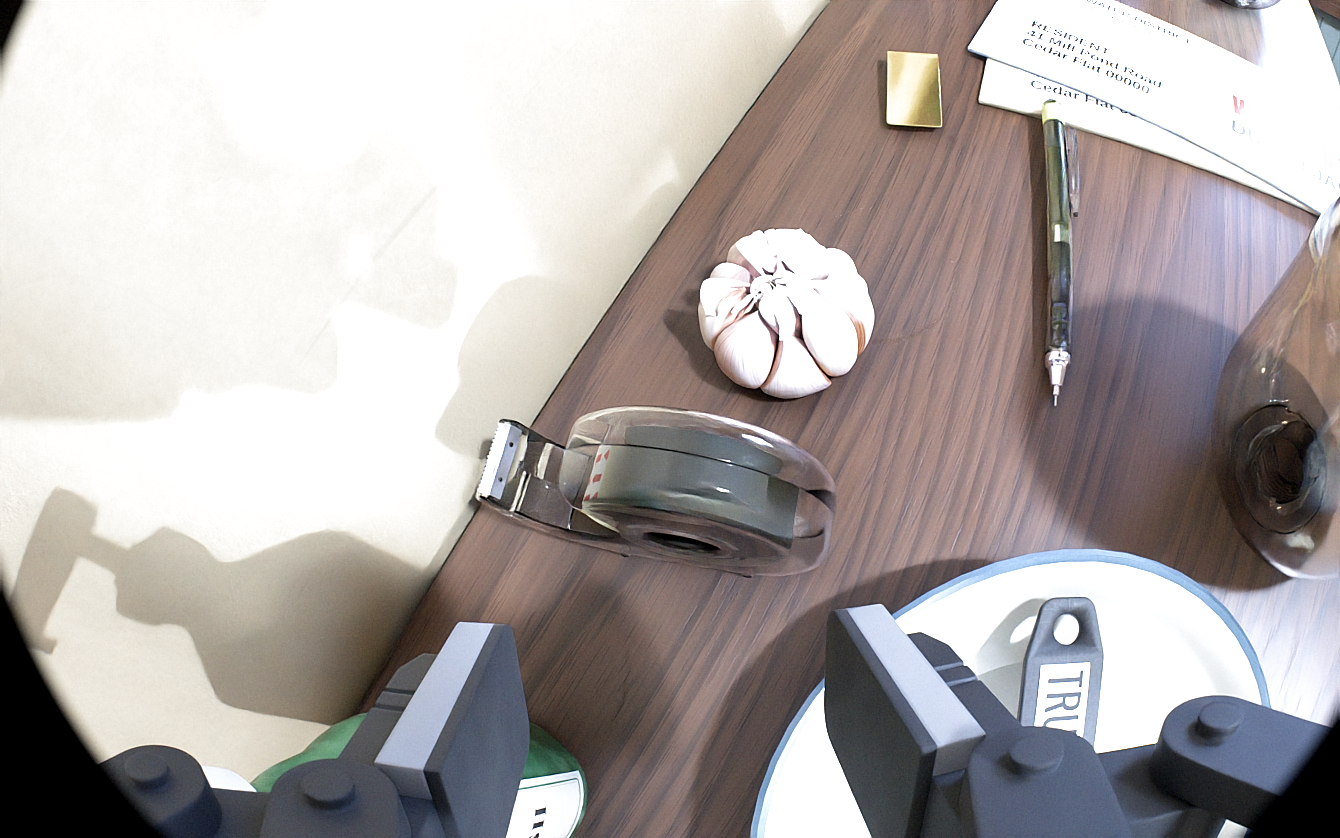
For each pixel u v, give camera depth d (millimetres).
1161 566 142
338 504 178
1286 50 278
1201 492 178
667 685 187
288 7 116
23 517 81
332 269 155
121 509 109
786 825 137
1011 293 235
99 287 96
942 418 216
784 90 315
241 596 148
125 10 81
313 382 159
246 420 142
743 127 306
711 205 284
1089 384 210
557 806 144
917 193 267
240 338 135
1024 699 139
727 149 300
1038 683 140
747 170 291
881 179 275
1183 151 249
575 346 267
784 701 178
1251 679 116
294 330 149
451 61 165
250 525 149
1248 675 118
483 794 57
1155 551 174
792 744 143
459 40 165
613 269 273
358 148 150
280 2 114
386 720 59
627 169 257
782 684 181
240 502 144
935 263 248
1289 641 139
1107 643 154
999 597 159
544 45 194
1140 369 207
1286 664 135
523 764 76
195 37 99
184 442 125
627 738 179
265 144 125
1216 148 243
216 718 141
